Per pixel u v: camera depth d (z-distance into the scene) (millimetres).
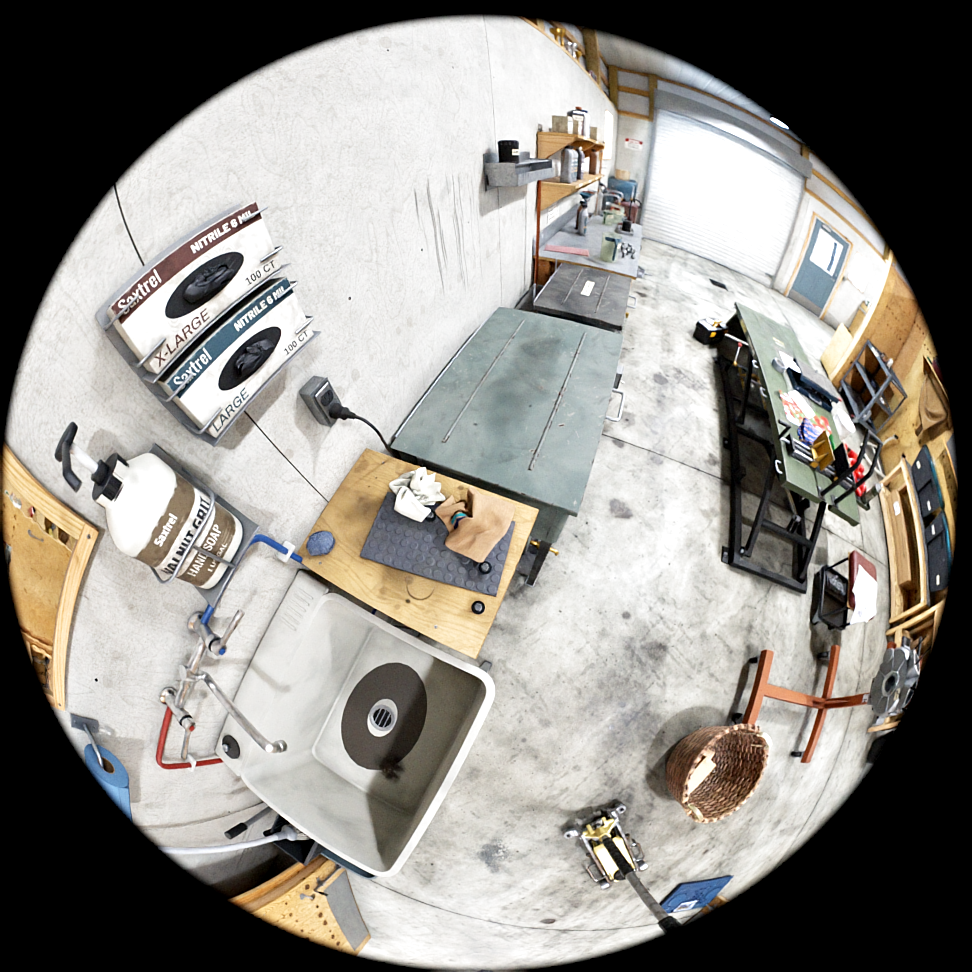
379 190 471
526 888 695
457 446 805
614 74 1427
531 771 1062
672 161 2641
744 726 797
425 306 834
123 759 172
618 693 1204
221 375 328
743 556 1446
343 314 576
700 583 1411
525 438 804
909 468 971
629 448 1857
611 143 2469
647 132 2363
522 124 736
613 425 1953
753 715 888
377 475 785
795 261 2745
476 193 773
